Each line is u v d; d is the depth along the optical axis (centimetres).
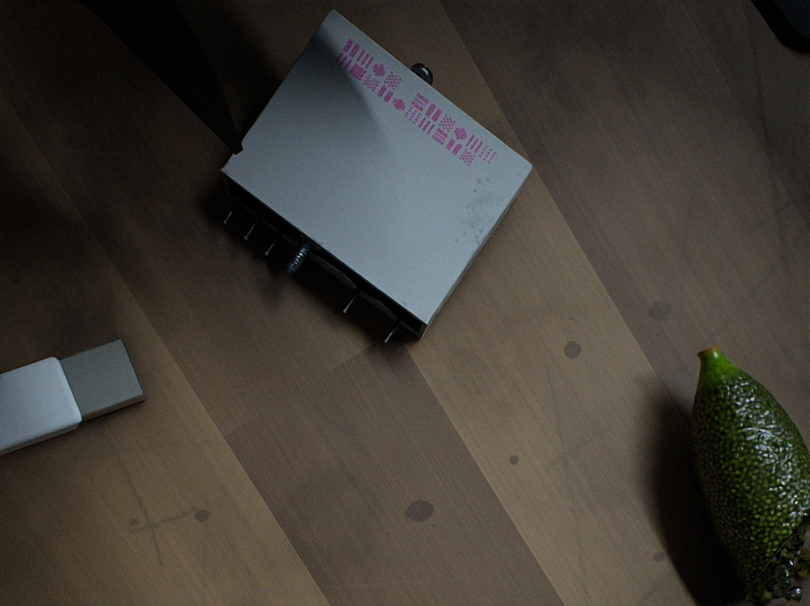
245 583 20.3
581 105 20.6
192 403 20.2
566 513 20.7
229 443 20.3
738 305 20.9
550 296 20.6
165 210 20.1
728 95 20.8
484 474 20.6
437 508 20.6
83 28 19.9
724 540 19.9
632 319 20.8
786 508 18.9
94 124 20.0
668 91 20.7
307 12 20.2
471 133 19.2
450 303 20.5
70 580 20.1
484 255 20.5
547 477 20.7
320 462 20.4
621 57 20.6
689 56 20.7
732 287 20.9
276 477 20.3
